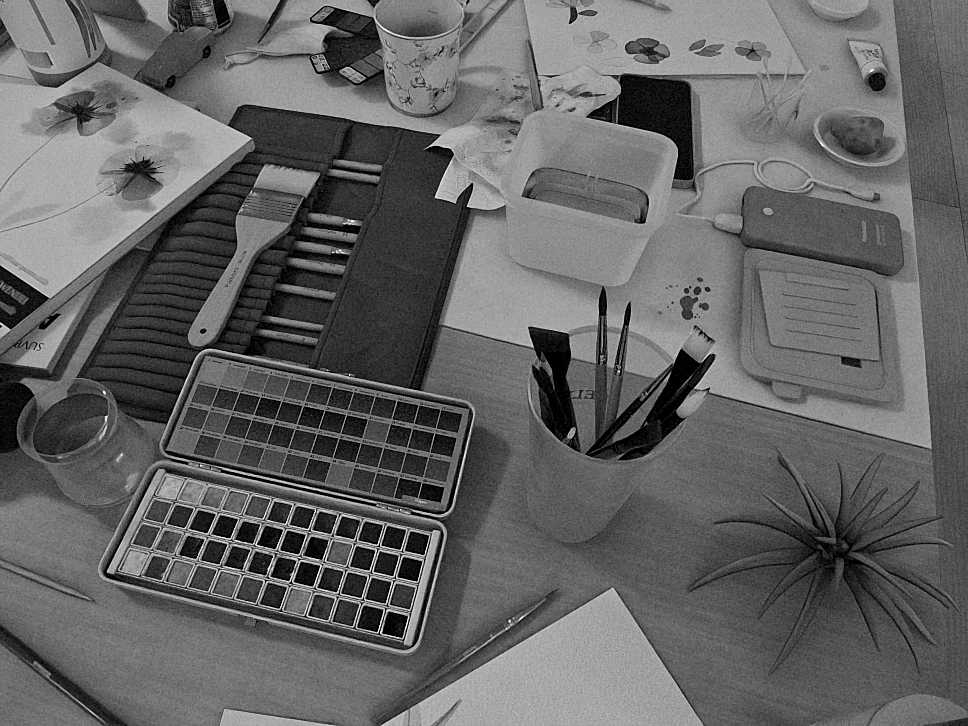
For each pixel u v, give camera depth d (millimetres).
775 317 571
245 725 407
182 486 475
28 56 689
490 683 424
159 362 529
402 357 543
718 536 481
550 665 431
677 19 819
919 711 290
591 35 795
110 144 643
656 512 489
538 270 607
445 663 431
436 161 670
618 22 811
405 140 687
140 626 436
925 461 517
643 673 430
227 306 554
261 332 554
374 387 512
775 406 539
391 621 434
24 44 677
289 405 499
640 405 392
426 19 702
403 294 574
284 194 620
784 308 576
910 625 452
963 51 2120
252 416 496
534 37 789
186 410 498
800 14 844
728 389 547
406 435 490
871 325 570
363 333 554
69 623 436
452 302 585
